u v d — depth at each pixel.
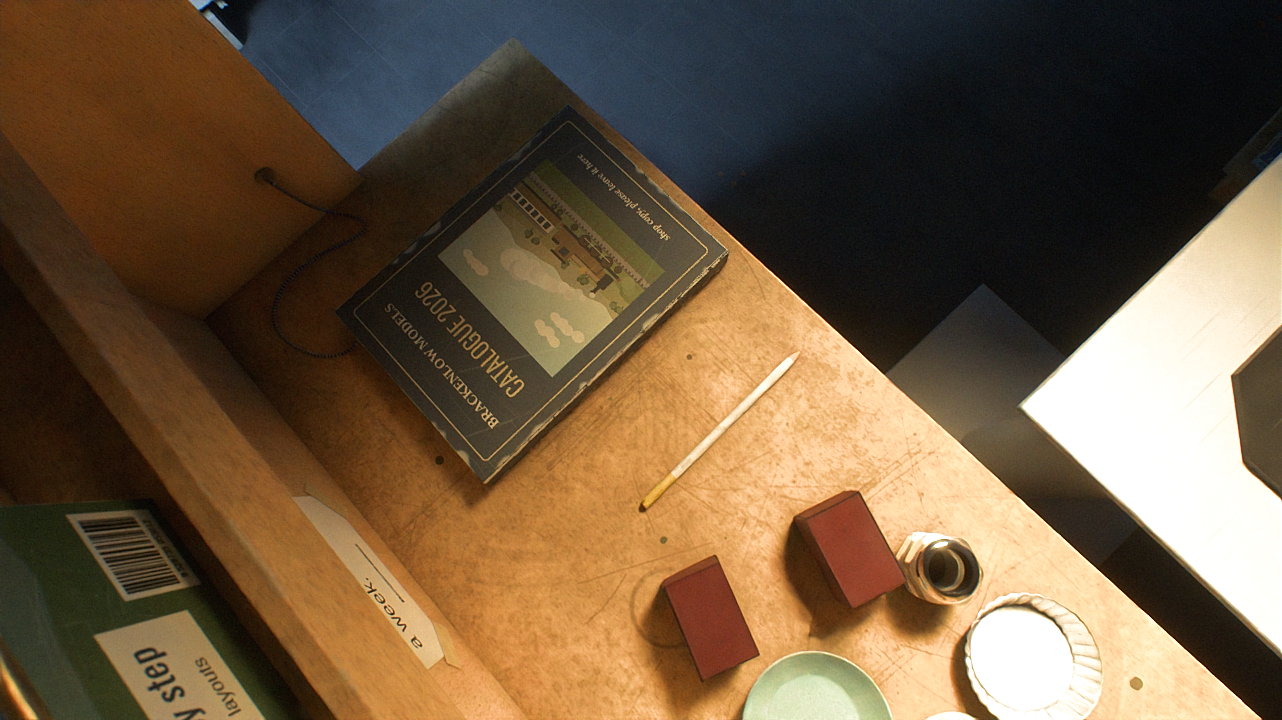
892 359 1.348
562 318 0.565
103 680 0.201
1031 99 1.450
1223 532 0.593
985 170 1.422
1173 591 1.218
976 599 0.524
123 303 0.306
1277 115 1.281
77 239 0.319
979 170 1.423
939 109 1.461
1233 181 1.310
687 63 1.530
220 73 0.458
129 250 0.509
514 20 1.589
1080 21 1.483
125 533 0.253
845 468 0.553
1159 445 0.613
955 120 1.452
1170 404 0.620
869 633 0.524
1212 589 0.586
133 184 0.472
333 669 0.226
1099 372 0.631
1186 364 0.627
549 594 0.548
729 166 1.466
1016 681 0.508
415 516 0.570
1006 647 0.514
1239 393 0.611
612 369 0.576
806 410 0.566
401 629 0.470
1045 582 0.523
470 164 0.640
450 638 0.521
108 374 0.256
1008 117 1.445
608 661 0.533
